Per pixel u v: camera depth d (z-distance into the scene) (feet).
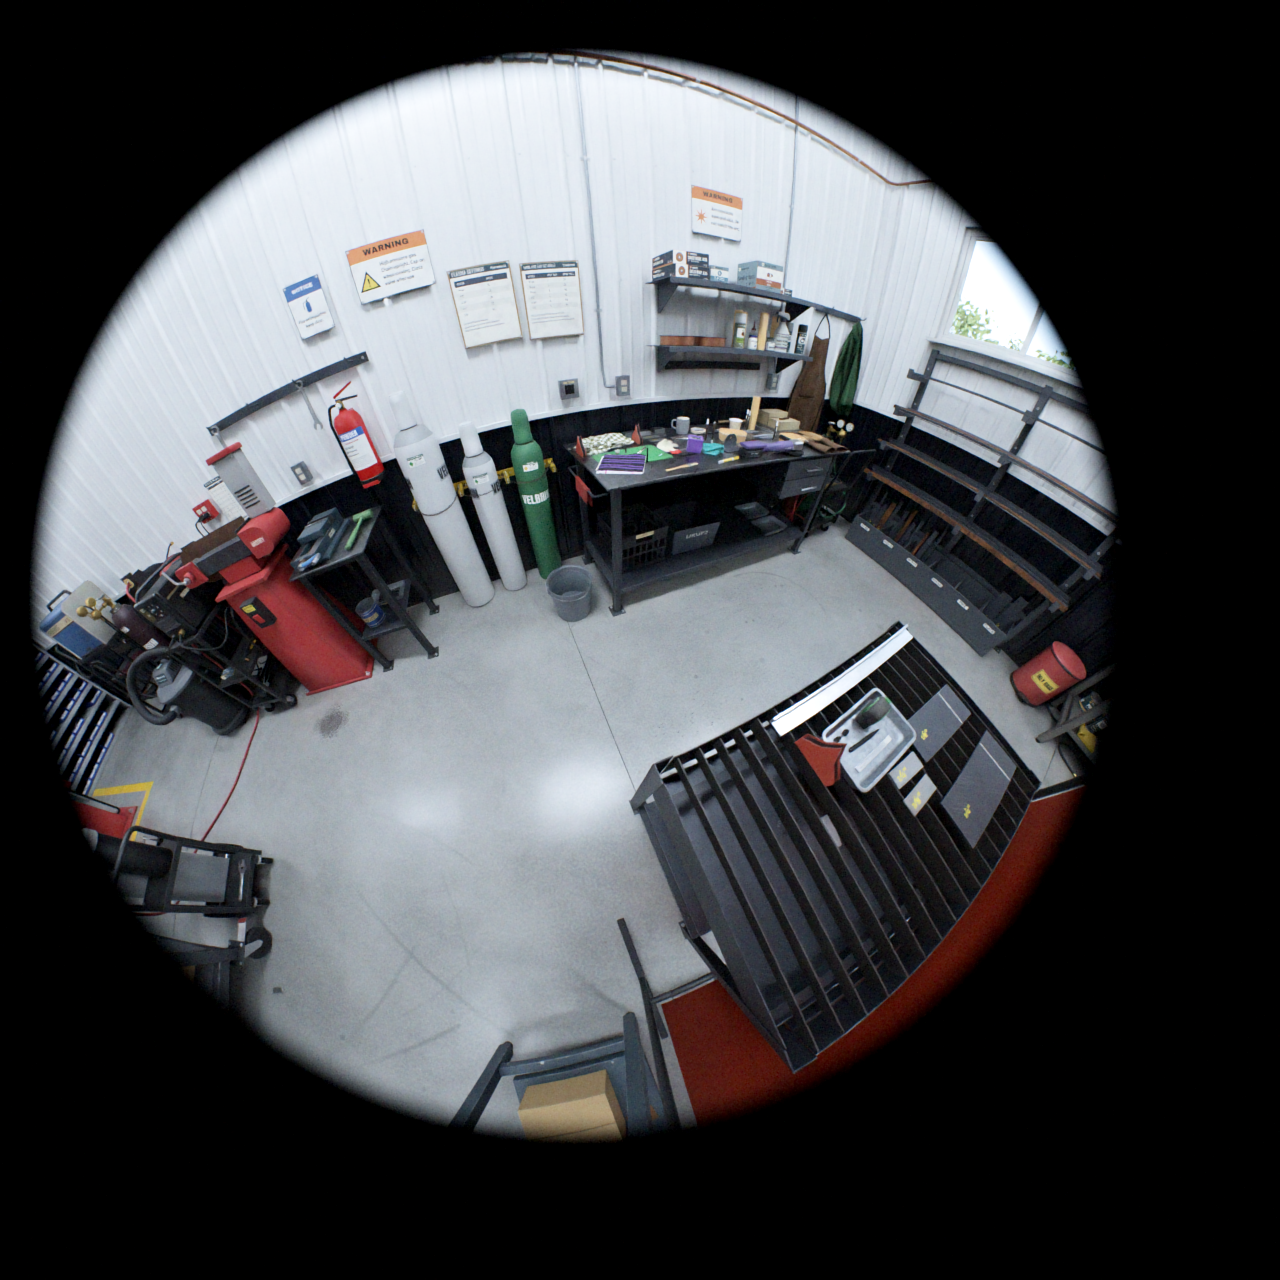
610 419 5.460
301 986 1.719
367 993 1.867
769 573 6.535
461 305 3.332
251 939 1.813
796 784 1.478
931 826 1.066
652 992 1.997
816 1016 0.659
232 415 2.931
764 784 1.582
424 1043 1.521
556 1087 1.043
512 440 5.188
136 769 3.550
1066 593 2.298
